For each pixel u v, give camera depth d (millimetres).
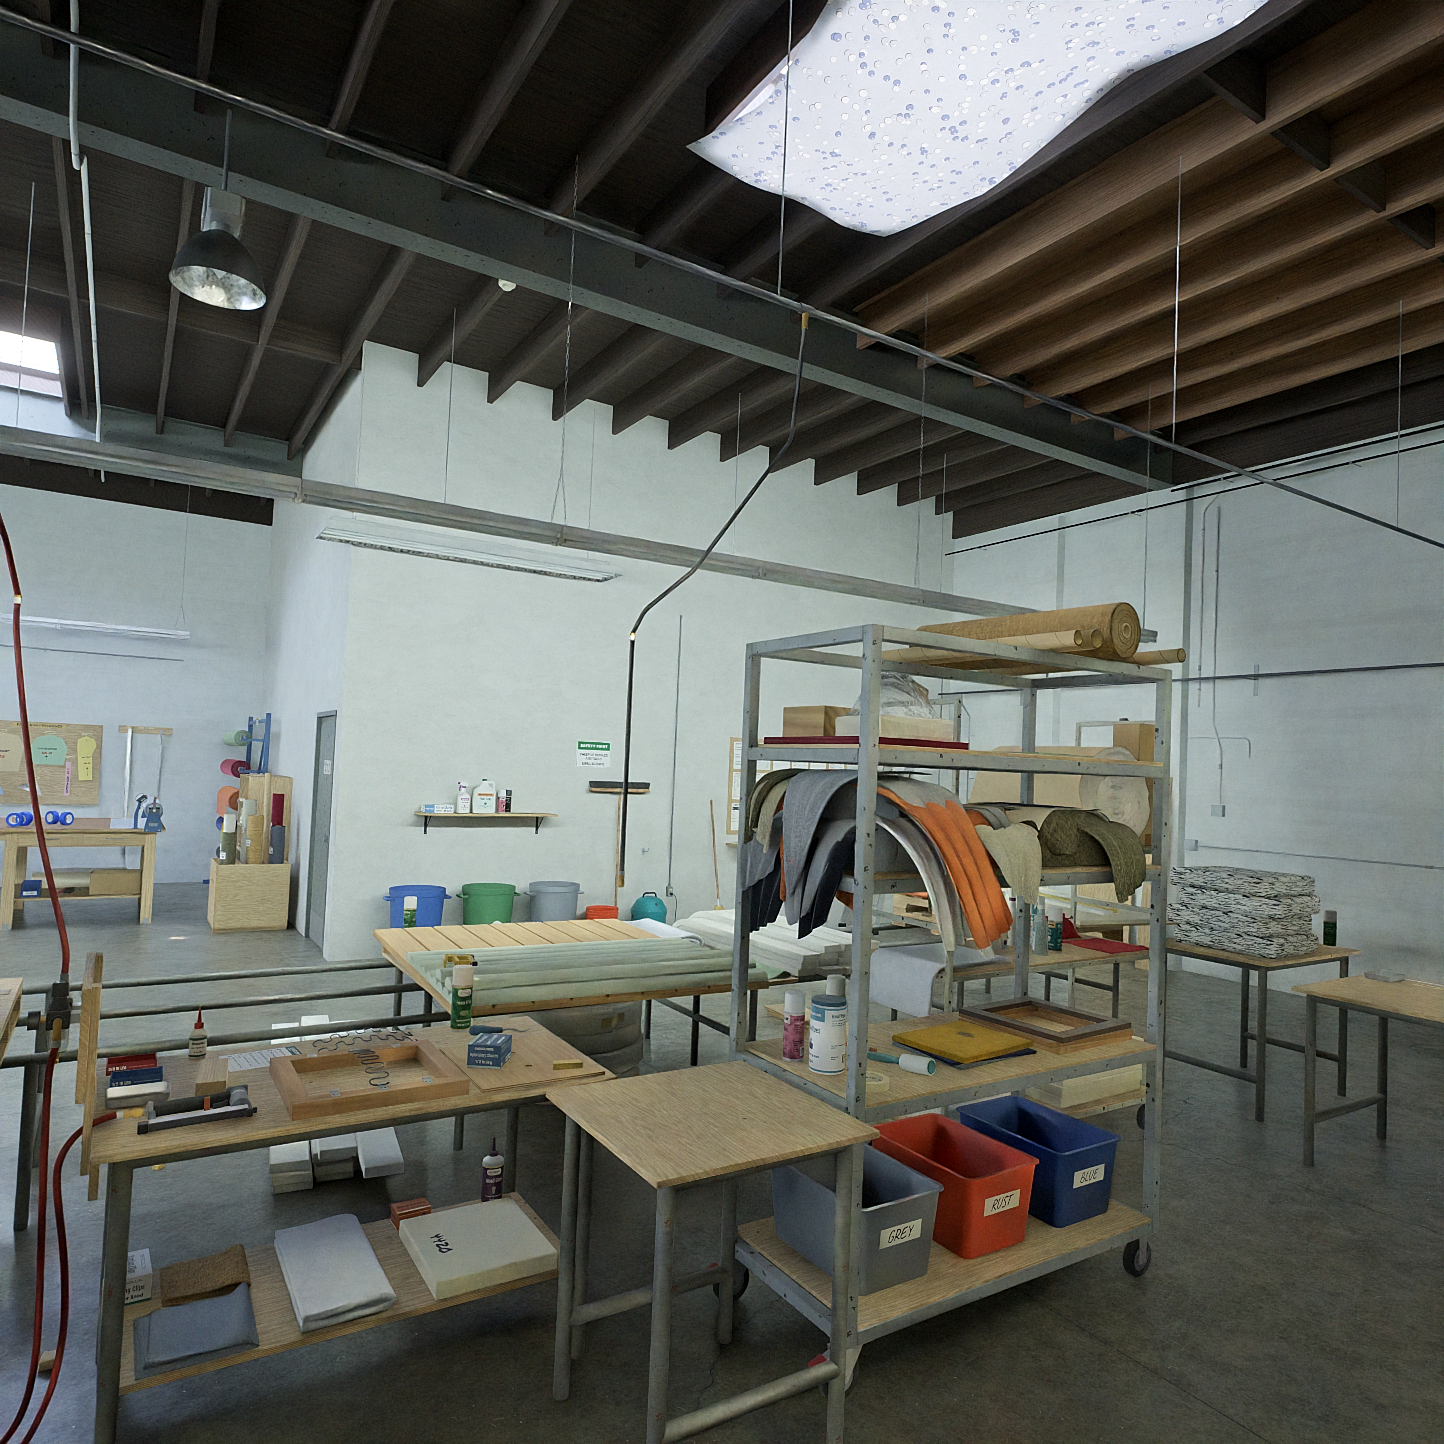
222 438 9979
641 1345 2784
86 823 9260
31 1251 3155
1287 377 7388
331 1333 2398
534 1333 2820
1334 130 4841
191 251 4503
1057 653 3031
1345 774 7769
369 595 7902
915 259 6315
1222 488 8758
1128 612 3137
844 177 4823
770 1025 6334
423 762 8130
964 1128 3352
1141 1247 3278
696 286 6287
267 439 10159
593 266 5885
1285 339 6811
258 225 6238
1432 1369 2828
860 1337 2569
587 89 4850
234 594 12170
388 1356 2684
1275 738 8255
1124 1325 2991
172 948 7951
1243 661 8528
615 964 4011
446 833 8231
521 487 8623
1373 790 7589
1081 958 4384
